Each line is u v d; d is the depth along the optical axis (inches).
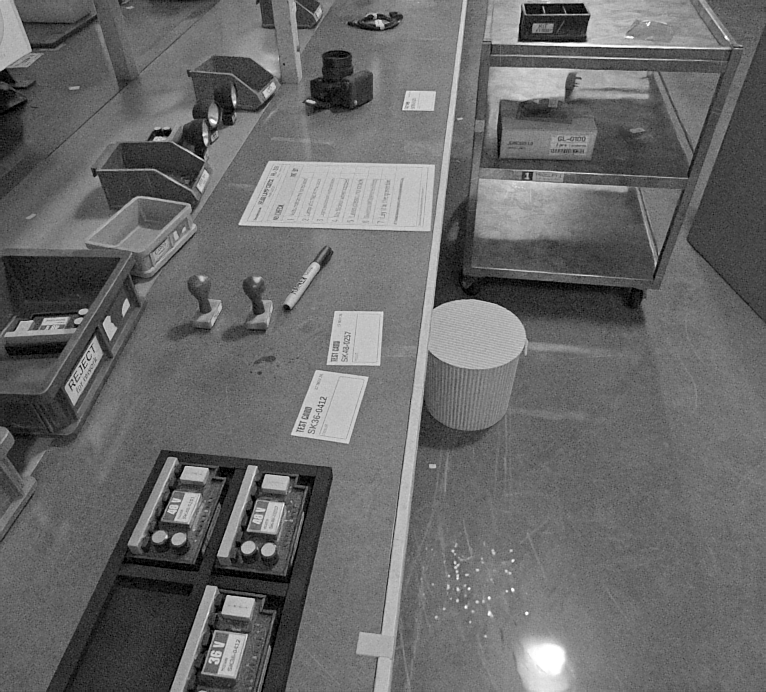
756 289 78.02
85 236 39.30
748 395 68.97
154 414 28.26
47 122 52.15
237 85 51.44
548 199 88.18
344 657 20.35
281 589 21.38
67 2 69.08
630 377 71.52
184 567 22.15
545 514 59.09
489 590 53.91
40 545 23.67
